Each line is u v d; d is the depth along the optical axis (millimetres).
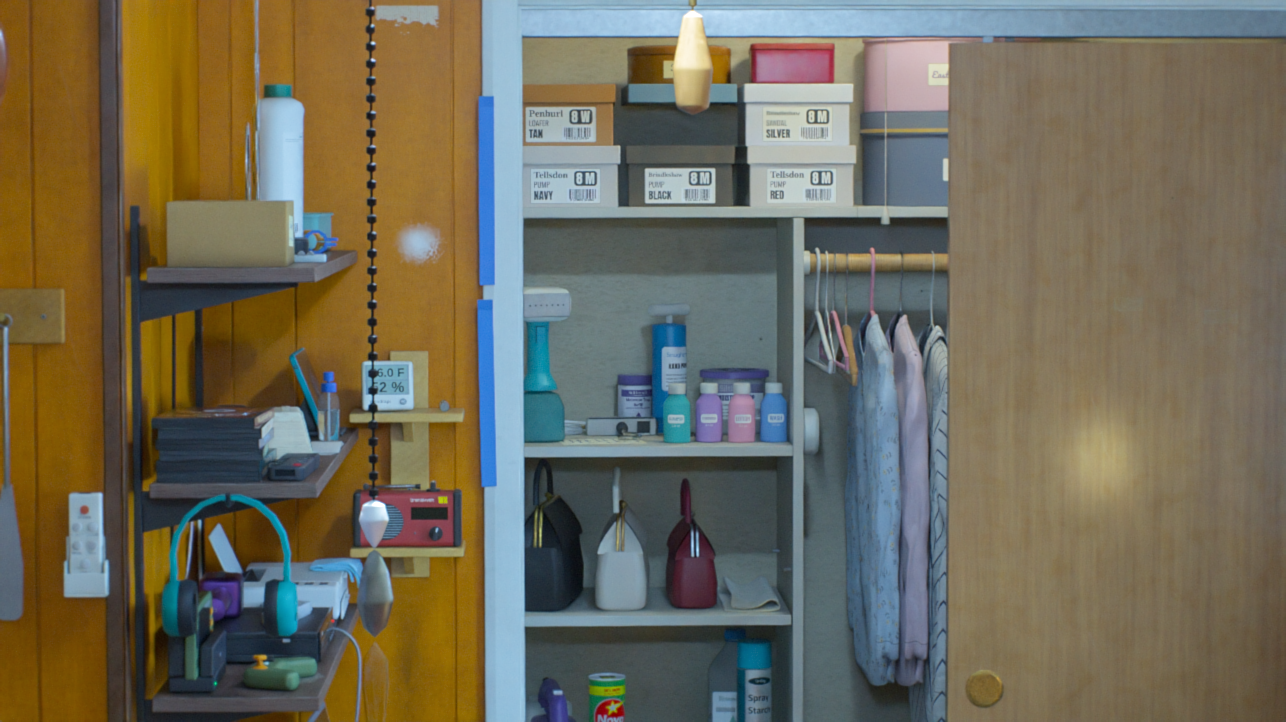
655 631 5902
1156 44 4956
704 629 5904
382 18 4899
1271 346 4993
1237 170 4973
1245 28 4951
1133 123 4963
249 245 4037
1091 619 5012
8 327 3950
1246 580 5016
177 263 4032
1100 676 5019
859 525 5607
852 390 5705
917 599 5360
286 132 4519
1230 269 4983
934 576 5376
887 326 5878
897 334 5482
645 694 5909
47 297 3971
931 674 5475
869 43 5636
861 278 5871
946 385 5345
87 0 3964
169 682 4077
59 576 4010
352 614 4814
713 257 5860
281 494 4036
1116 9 4943
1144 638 5017
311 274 4019
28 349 3990
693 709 5913
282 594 3972
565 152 5515
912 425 5333
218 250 4034
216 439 4051
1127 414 4993
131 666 4090
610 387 5870
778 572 5850
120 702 4017
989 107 4955
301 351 4810
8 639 4013
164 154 4467
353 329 4930
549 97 5509
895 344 5504
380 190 4918
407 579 4958
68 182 3978
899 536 5354
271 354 4929
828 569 5904
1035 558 5003
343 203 4917
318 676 4221
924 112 5535
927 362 5495
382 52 4904
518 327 4931
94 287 3988
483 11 4893
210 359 4927
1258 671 5026
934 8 4926
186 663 4051
